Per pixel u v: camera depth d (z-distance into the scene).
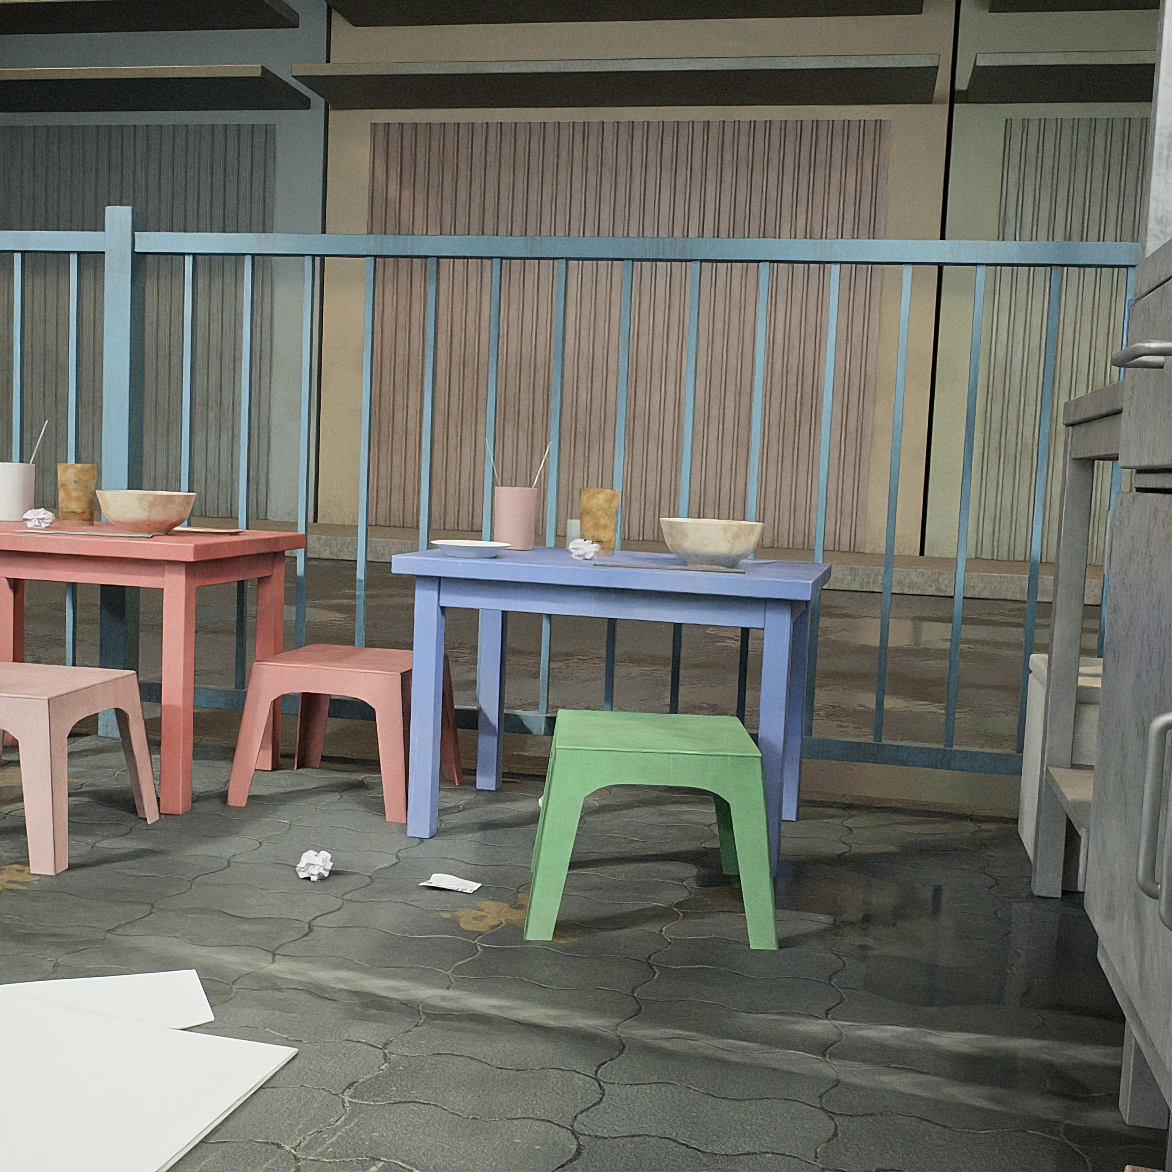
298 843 2.172
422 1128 1.263
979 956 1.790
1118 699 1.078
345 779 2.616
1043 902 2.036
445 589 2.194
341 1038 1.451
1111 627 1.127
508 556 2.261
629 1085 1.370
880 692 2.586
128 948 1.684
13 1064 1.331
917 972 1.722
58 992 1.521
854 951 1.788
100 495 2.371
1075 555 2.015
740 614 2.084
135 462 2.872
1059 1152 1.272
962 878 2.141
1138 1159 1.265
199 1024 1.467
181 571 2.270
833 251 2.531
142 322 2.866
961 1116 1.335
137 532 2.394
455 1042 1.454
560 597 2.150
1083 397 1.854
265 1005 1.529
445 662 2.583
